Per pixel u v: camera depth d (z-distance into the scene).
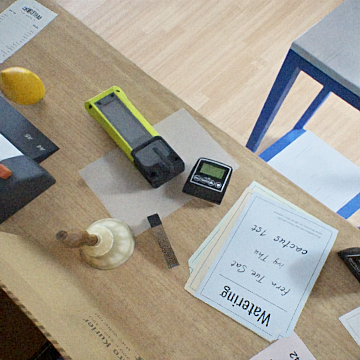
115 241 0.430
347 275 0.451
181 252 0.467
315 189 1.117
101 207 0.493
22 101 0.513
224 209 0.486
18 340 0.434
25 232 0.484
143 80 0.567
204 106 1.526
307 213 0.480
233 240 0.468
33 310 0.222
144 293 0.450
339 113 1.489
